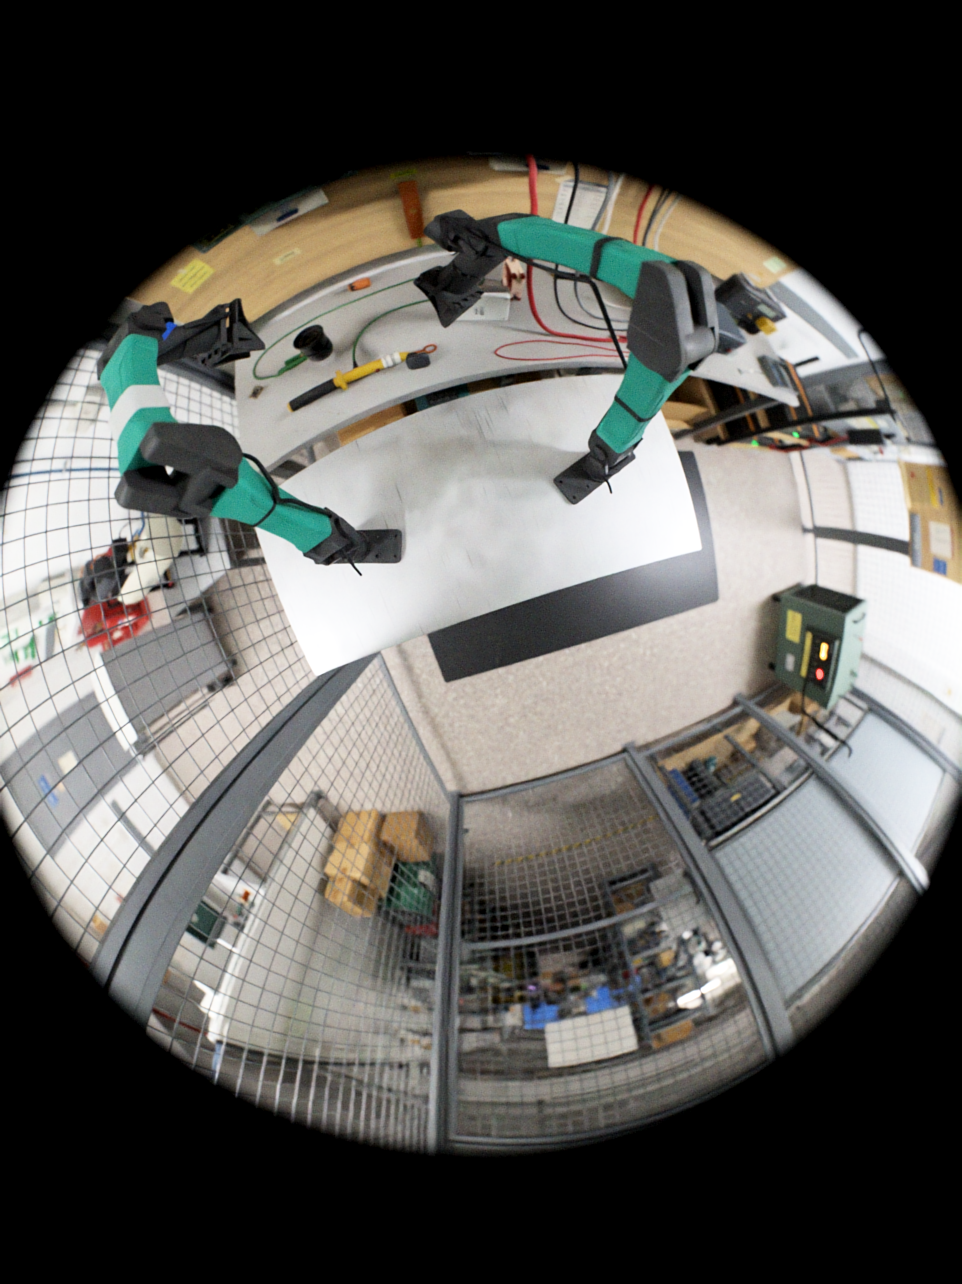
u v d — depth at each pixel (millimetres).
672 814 1084
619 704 1552
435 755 1656
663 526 523
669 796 1197
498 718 1567
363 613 590
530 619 1373
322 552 418
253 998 367
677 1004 963
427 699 1523
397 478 494
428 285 173
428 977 1396
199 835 258
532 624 1382
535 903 2504
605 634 1401
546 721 1579
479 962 1553
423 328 332
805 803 688
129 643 687
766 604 1328
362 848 1531
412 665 1454
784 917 336
